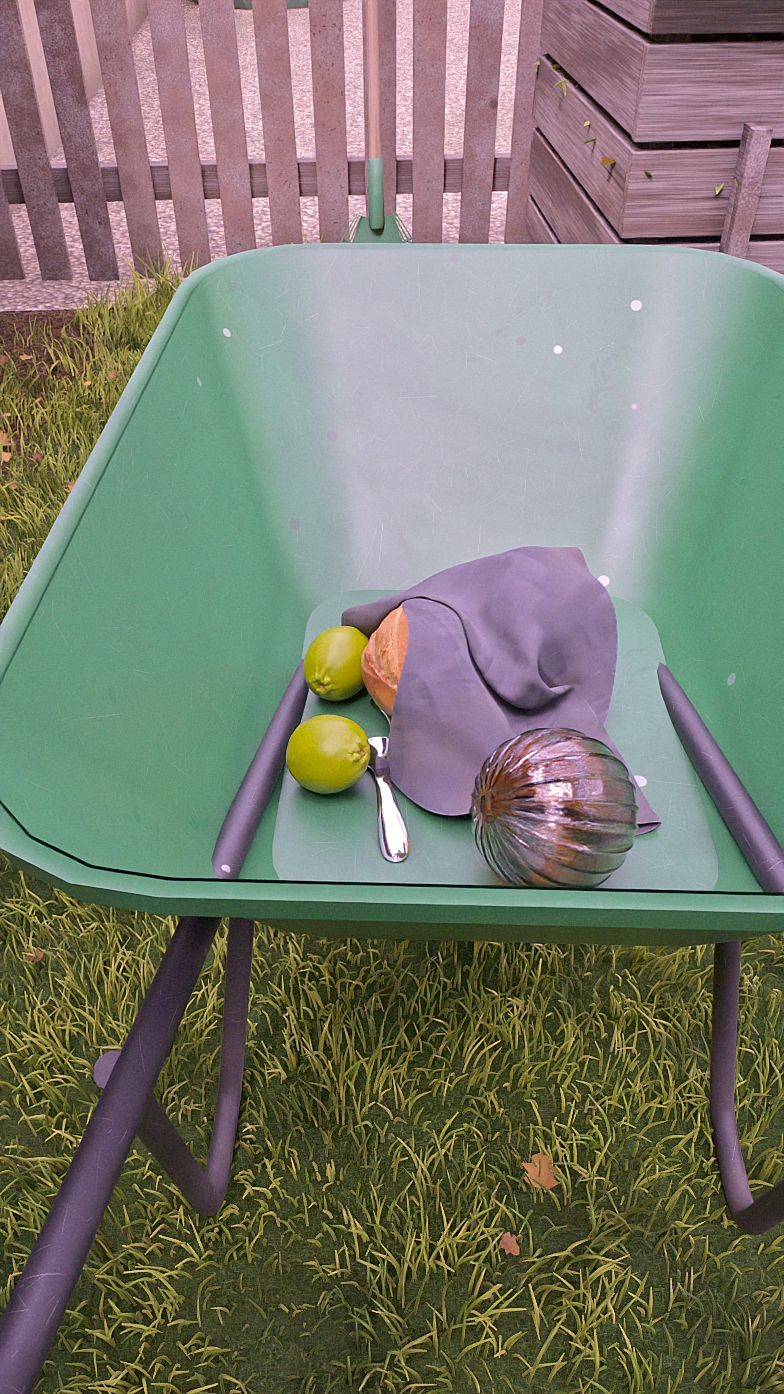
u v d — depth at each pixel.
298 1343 0.818
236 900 0.439
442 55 2.192
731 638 0.871
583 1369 0.803
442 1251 0.848
